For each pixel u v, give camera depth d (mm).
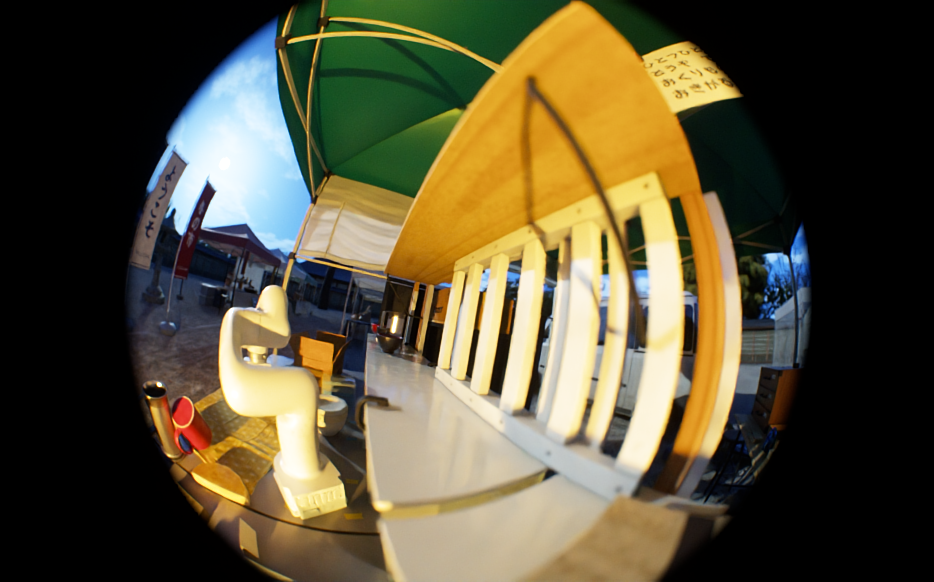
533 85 75
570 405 167
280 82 207
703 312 101
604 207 95
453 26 273
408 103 708
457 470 147
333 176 1116
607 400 154
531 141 141
